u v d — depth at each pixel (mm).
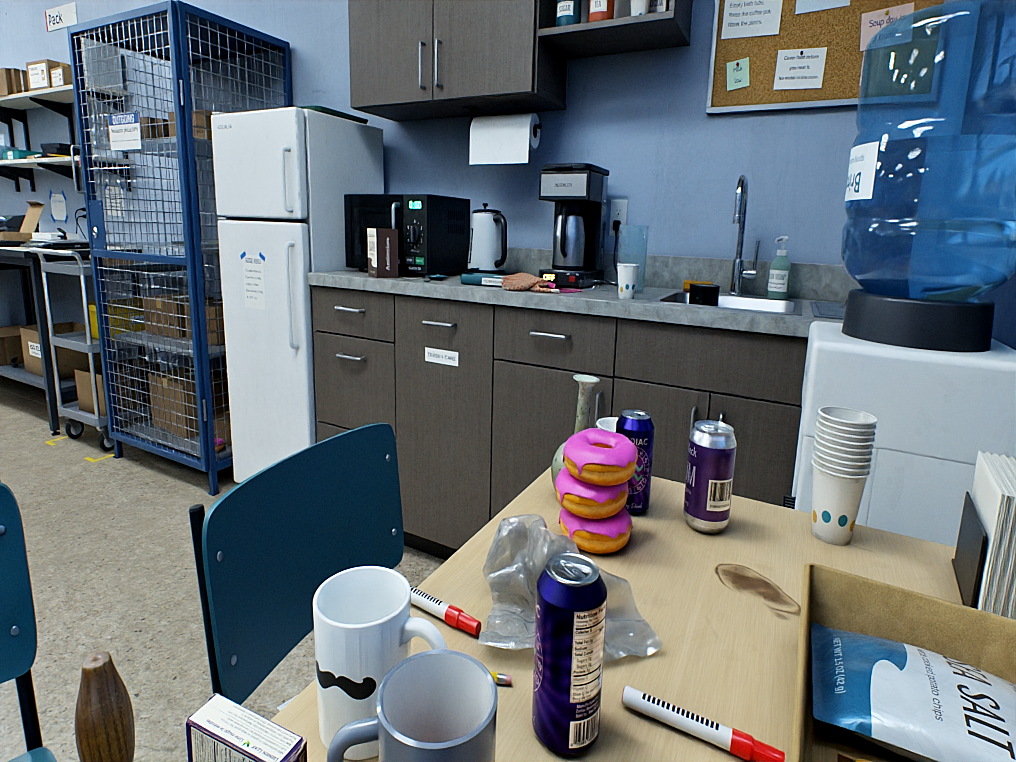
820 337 1020
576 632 446
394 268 2273
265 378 2606
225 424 3058
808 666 564
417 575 2278
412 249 2330
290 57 3049
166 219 3769
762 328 1574
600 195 2161
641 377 1775
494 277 2057
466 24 2168
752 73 2014
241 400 2712
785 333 1549
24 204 4639
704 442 807
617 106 2270
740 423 1655
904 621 566
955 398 899
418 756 341
